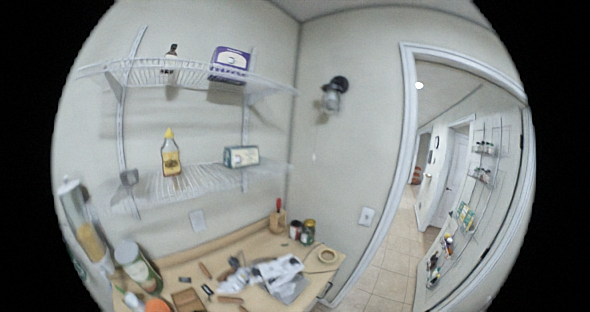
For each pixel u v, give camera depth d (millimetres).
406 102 439
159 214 375
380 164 577
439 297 301
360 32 479
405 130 467
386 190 567
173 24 204
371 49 480
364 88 563
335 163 729
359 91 582
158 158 359
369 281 1106
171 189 417
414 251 1397
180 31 247
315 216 858
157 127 334
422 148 4681
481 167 435
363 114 594
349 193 696
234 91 544
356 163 654
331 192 765
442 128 1671
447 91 874
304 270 561
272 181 870
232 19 379
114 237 172
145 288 163
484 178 347
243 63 409
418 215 2247
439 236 917
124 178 180
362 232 661
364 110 587
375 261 1407
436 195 1636
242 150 492
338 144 703
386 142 545
